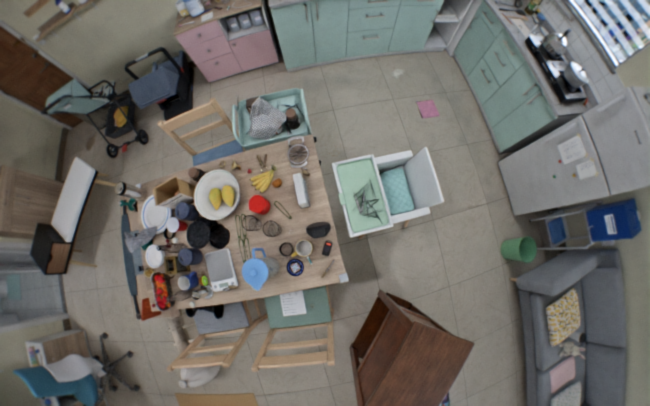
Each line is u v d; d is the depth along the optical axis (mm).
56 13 921
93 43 1377
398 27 1830
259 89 2189
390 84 2195
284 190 1237
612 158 858
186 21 1470
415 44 2085
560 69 1187
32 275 1777
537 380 1328
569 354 1205
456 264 1871
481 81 1933
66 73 1466
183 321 1589
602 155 924
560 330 1226
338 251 1178
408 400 854
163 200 1108
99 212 1956
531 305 1482
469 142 2081
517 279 1664
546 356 1298
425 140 2081
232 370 1694
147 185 1246
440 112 2139
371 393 954
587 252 1392
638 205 979
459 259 1879
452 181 2008
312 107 2142
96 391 1138
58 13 929
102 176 2035
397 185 1412
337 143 2072
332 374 1701
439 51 2293
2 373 757
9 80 1076
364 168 1256
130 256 1436
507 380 1632
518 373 1640
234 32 1757
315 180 1246
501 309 1782
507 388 1613
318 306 1390
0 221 1030
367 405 856
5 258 1222
